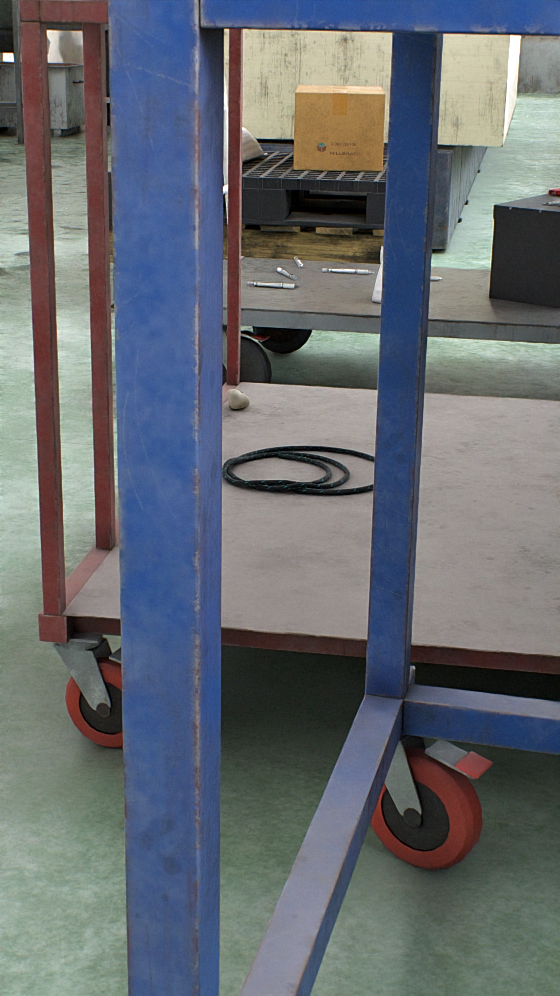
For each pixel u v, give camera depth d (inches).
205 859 32.57
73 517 113.03
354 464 100.26
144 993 33.56
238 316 118.63
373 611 63.70
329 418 111.18
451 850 66.36
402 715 65.02
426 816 66.63
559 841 70.51
